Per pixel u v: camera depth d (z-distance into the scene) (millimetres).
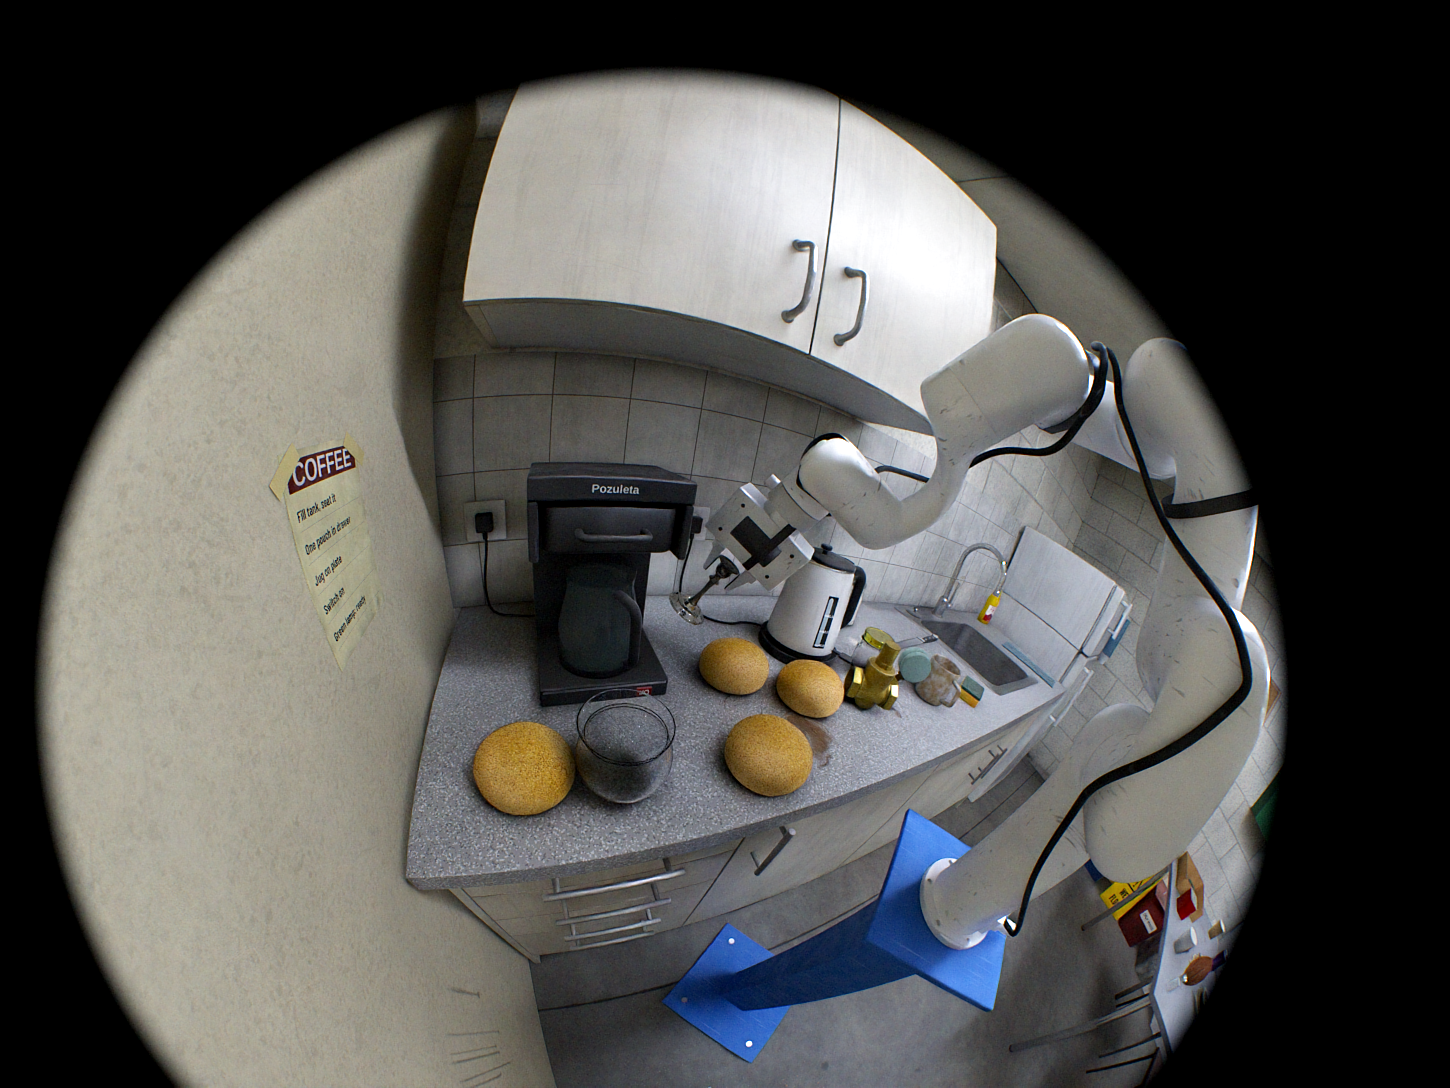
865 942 288
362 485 279
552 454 592
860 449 730
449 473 547
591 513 384
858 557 968
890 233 175
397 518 394
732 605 894
